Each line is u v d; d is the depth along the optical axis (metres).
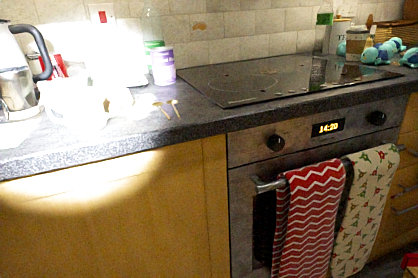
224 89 0.749
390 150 0.743
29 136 0.529
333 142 0.767
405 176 0.948
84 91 0.558
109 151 0.502
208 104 0.654
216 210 0.685
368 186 0.742
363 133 0.775
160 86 0.849
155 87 0.840
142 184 0.583
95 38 0.959
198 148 0.593
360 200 0.753
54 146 0.480
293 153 0.709
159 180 0.595
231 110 0.603
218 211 0.689
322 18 1.094
